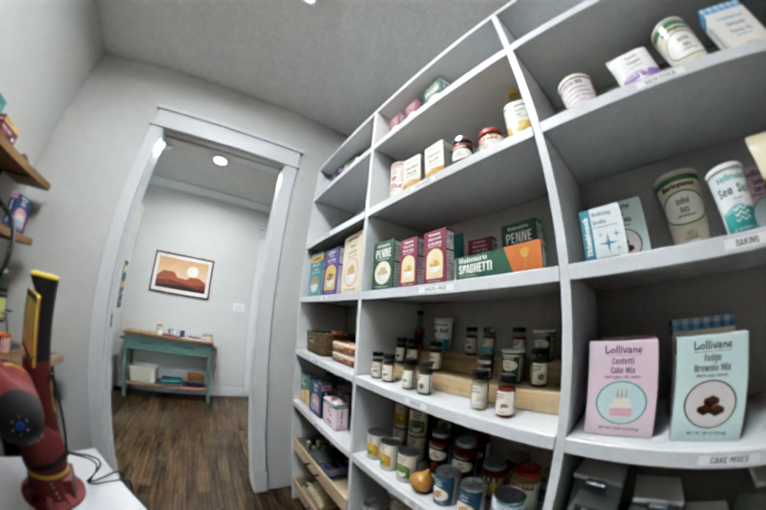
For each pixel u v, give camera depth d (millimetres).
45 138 737
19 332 591
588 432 345
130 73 1129
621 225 381
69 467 258
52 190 814
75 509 187
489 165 696
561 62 598
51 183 807
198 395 2797
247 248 3663
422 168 991
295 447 1341
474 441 693
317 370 1602
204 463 1412
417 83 1055
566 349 403
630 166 556
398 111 1250
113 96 1063
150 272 2737
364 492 853
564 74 639
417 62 1463
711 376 197
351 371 1023
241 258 3584
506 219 944
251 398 1454
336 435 1022
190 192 3202
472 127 993
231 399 2970
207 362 3015
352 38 1299
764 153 136
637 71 356
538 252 517
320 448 1369
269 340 1578
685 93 271
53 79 599
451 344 1043
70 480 227
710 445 151
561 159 604
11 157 404
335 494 901
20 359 434
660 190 429
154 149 1269
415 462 695
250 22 1116
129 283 2532
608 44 474
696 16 224
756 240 150
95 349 903
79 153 932
